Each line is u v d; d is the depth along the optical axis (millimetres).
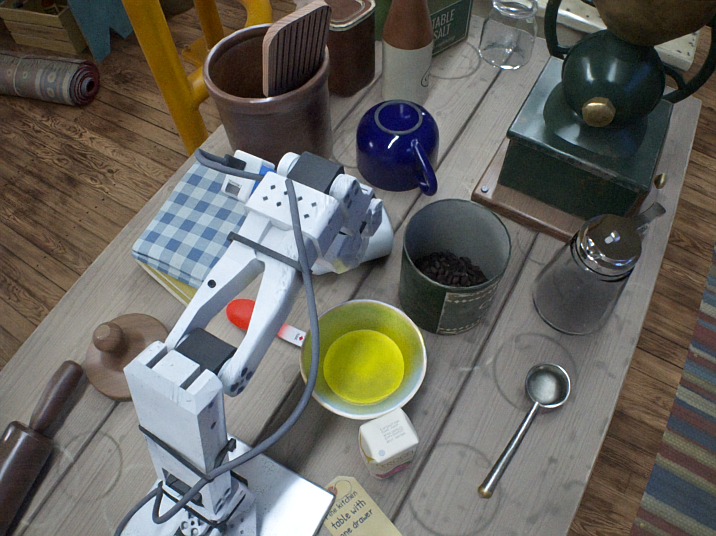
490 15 1020
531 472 487
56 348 561
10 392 535
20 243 1585
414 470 492
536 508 470
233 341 563
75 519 469
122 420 520
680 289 1450
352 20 651
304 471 494
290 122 573
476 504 474
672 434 1239
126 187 1685
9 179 1727
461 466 492
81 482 487
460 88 755
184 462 298
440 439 506
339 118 728
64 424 518
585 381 531
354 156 691
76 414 523
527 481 483
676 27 396
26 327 1434
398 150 605
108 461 499
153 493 381
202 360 287
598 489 1186
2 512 438
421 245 574
